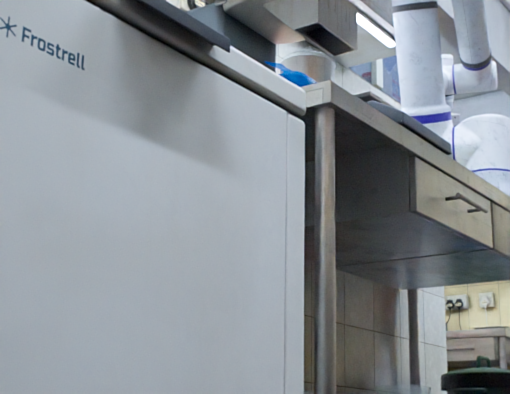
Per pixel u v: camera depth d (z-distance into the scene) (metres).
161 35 1.311
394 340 3.163
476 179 2.209
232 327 1.350
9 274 1.019
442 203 2.027
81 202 1.128
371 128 1.785
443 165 2.048
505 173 2.550
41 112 1.095
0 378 0.989
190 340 1.265
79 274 1.108
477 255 2.339
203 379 1.276
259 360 1.395
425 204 1.948
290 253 1.513
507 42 4.723
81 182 1.133
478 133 2.588
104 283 1.141
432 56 2.598
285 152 1.546
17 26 1.082
